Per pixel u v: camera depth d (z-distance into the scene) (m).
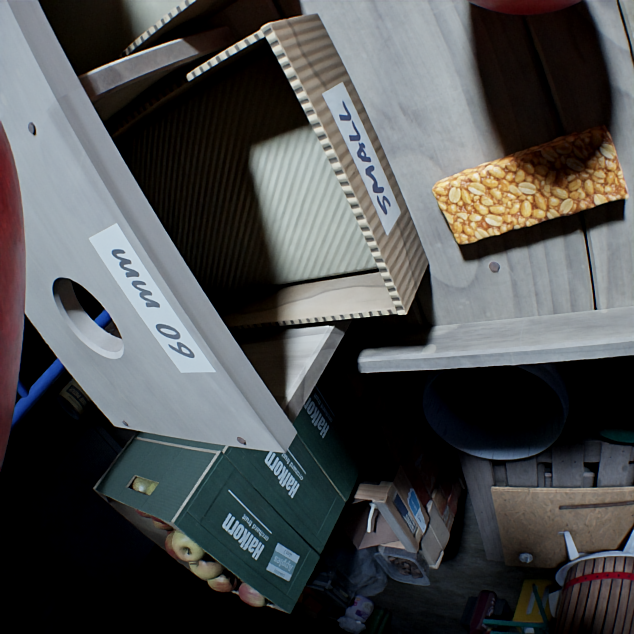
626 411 0.968
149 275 0.207
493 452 1.129
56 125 0.170
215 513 0.742
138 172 0.357
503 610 2.583
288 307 0.344
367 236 0.255
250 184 0.319
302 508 0.933
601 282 0.262
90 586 1.544
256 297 0.386
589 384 1.000
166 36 0.244
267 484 0.855
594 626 0.885
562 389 0.907
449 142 0.255
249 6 0.244
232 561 0.752
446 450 1.467
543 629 1.956
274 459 0.880
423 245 0.311
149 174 0.353
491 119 0.233
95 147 0.177
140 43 0.227
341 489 1.046
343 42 0.240
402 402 1.211
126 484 0.814
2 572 2.435
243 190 0.325
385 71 0.242
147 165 0.348
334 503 1.027
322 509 0.989
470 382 1.074
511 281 0.296
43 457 1.600
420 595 3.163
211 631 3.931
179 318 0.219
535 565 1.566
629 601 0.893
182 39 0.226
